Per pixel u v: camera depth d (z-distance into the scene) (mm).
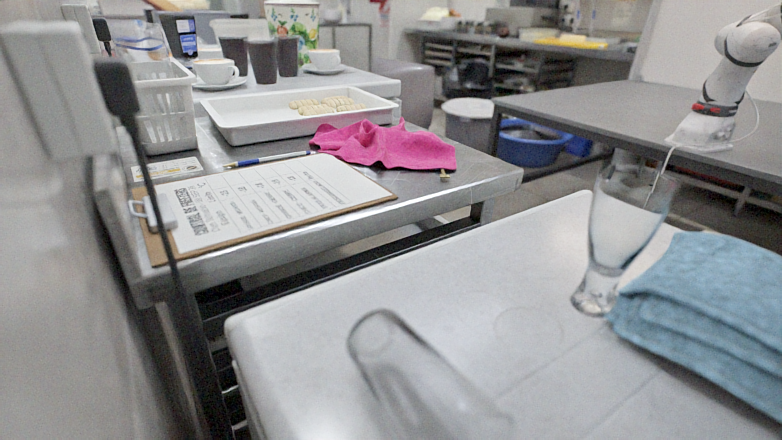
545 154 2995
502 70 4147
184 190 570
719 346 324
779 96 2035
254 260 464
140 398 343
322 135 762
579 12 3230
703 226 2327
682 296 357
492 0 4233
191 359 492
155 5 2394
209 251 442
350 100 1028
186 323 467
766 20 1227
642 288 382
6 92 221
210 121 901
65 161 329
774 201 2298
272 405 313
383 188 592
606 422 306
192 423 853
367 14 6267
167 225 470
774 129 1590
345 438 289
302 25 1366
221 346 907
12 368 132
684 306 355
